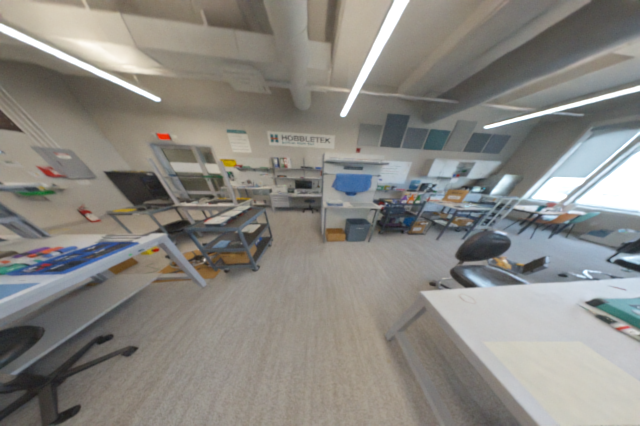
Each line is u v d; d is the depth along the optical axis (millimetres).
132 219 3075
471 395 777
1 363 526
